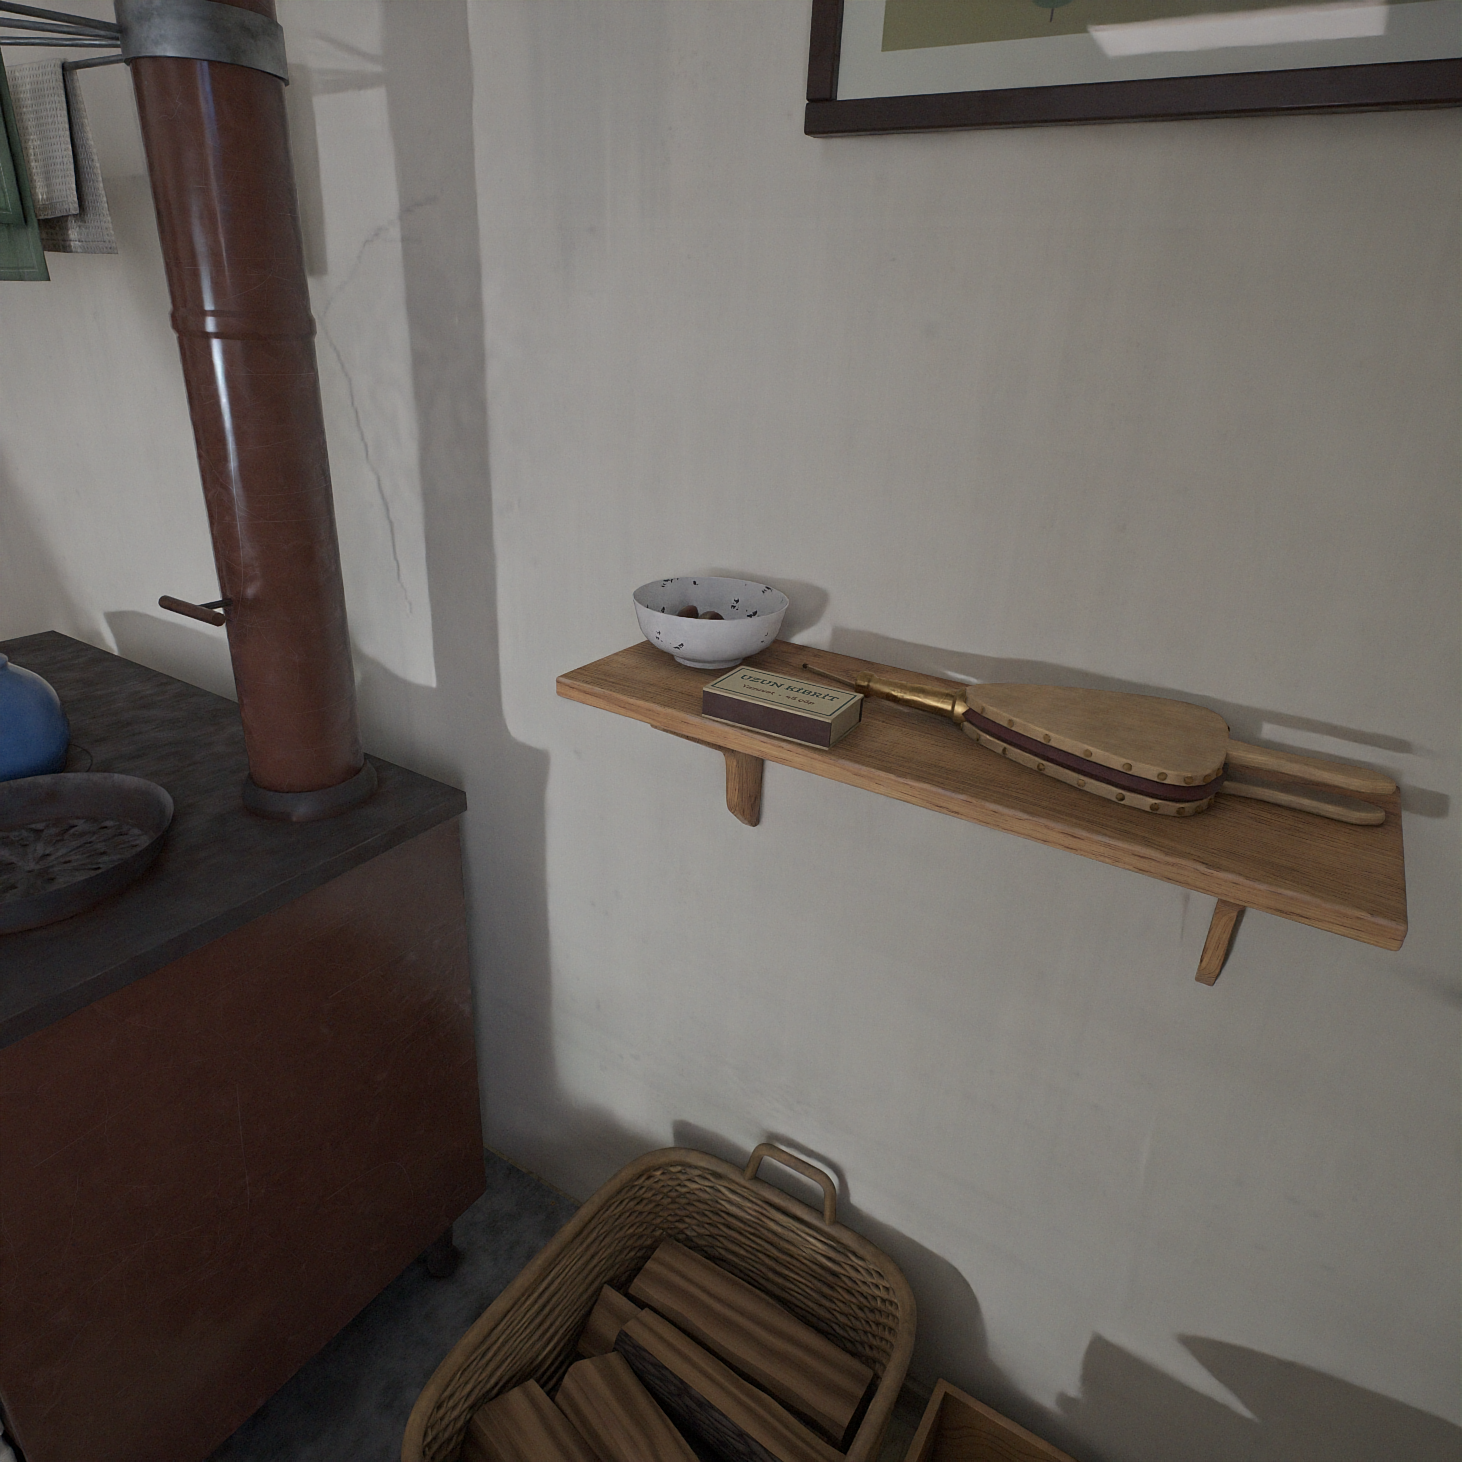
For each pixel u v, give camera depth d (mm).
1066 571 827
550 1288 1149
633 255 955
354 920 1045
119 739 1208
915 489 876
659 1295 1229
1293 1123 873
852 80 782
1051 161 737
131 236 1378
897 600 919
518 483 1131
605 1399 1051
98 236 1007
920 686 811
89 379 1554
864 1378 1149
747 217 880
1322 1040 835
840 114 784
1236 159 676
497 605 1214
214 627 1591
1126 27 674
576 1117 1480
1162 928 880
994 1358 1168
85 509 1693
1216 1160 926
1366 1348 905
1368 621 721
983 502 847
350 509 1310
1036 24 702
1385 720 735
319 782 1046
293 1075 1026
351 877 1026
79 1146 839
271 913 950
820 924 1095
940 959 1023
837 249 845
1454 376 650
